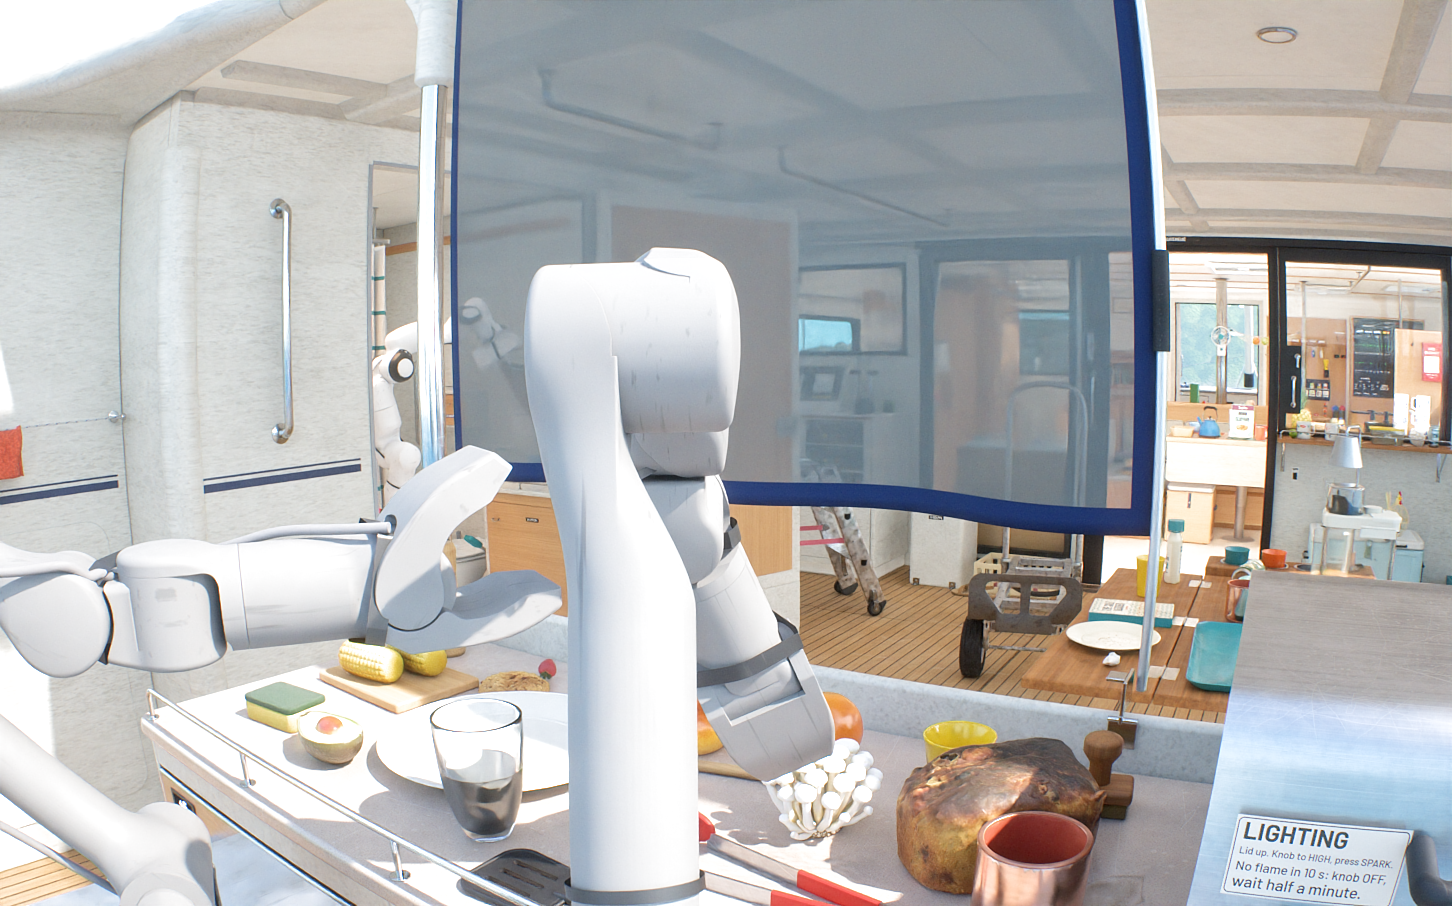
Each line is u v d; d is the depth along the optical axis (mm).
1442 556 4007
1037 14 845
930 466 1030
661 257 344
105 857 455
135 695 2275
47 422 2025
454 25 1377
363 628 532
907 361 1037
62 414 2064
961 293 971
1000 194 910
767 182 1059
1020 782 692
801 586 5350
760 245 1070
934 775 731
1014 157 890
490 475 557
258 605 493
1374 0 1297
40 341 1986
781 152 1051
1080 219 859
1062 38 837
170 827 504
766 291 1076
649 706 304
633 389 329
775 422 1094
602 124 1233
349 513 2498
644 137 1182
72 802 449
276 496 2291
